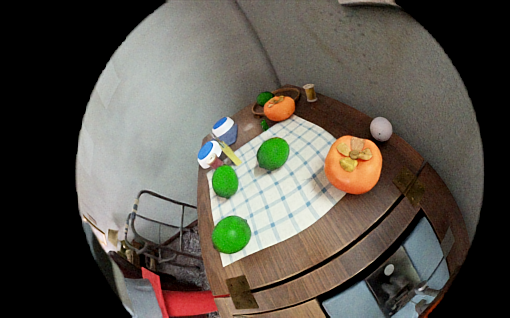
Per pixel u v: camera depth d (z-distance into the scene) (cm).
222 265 16.3
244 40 40.9
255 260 15.4
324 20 13.3
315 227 15.3
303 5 11.2
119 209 53.1
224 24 28.6
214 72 48.2
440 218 6.6
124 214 60.2
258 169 24.6
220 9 18.8
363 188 12.1
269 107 27.6
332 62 24.7
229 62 47.7
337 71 26.0
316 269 12.3
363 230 12.6
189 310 22.3
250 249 16.5
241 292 12.6
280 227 17.0
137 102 31.2
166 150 62.0
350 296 8.2
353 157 13.2
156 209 84.4
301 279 12.0
